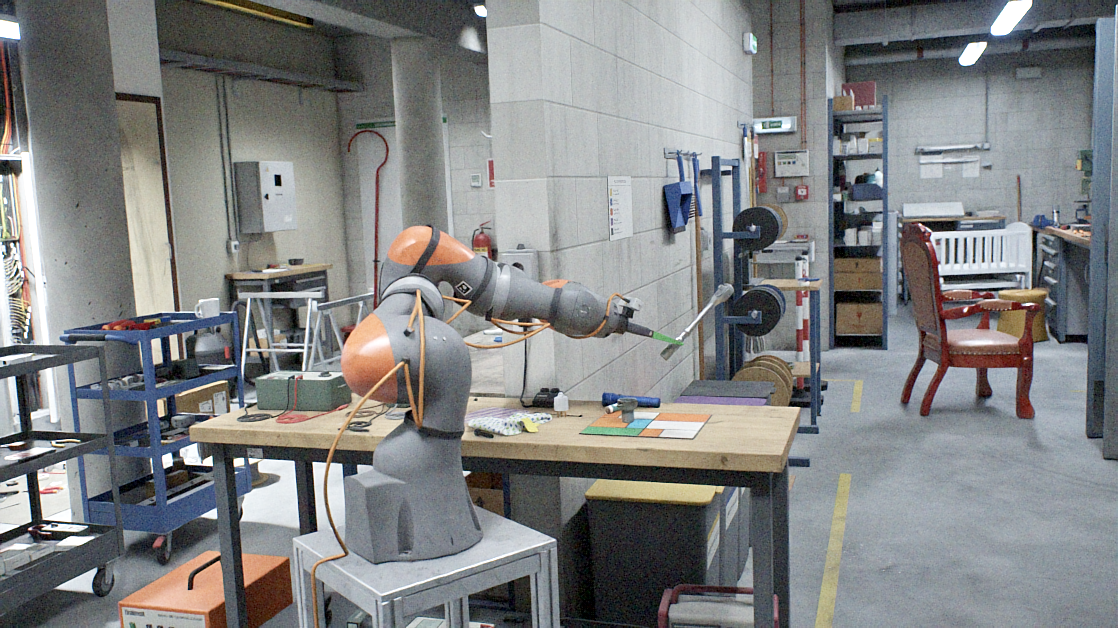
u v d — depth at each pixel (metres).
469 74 8.442
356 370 1.789
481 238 8.438
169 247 6.314
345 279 9.046
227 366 4.106
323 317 8.695
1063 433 5.041
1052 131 10.177
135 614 2.679
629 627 2.622
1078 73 10.028
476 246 8.453
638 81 3.506
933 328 5.536
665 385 3.934
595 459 2.140
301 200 8.368
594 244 2.984
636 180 3.480
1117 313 4.451
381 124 8.769
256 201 7.477
